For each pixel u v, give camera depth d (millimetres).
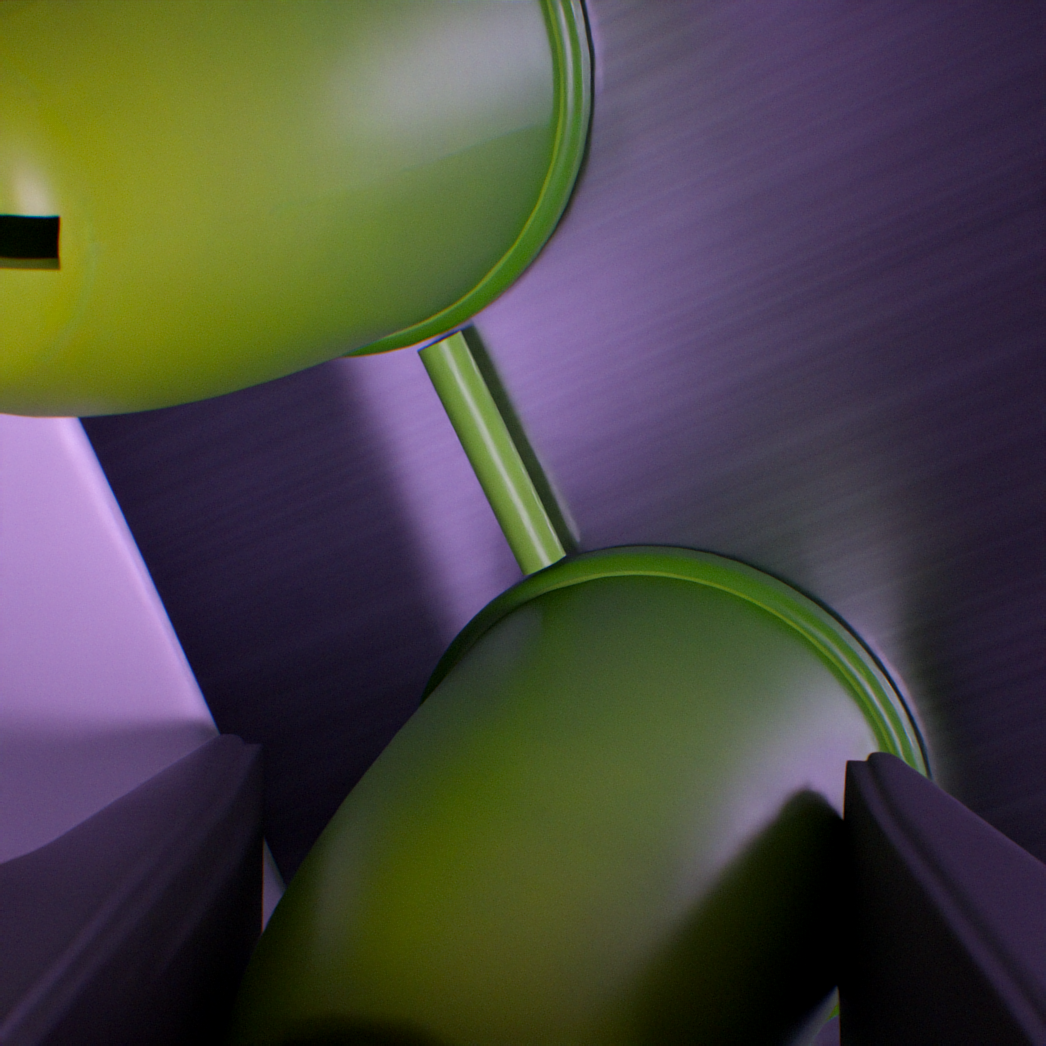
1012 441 165
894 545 169
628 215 167
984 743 171
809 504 170
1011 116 159
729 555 172
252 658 184
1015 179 160
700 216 166
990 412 165
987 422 165
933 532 168
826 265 165
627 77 165
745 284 167
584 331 170
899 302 164
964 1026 123
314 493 179
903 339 165
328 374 176
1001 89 159
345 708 183
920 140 161
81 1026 114
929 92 160
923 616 170
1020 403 164
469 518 176
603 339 170
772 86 162
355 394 176
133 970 124
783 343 167
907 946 136
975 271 162
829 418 168
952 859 136
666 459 171
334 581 180
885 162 162
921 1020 132
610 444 172
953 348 164
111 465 182
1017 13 157
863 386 166
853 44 160
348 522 179
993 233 162
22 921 120
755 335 167
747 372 168
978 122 160
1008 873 133
